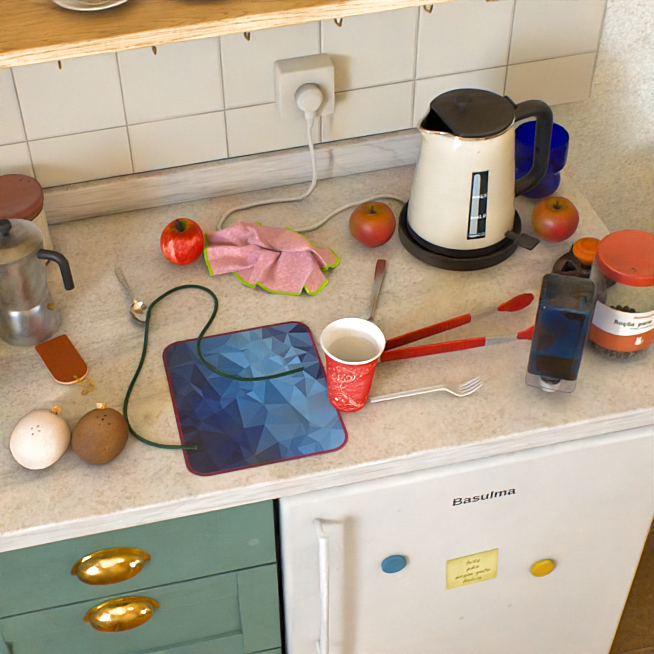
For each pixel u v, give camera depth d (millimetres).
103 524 1372
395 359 1511
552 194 1764
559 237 1644
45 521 1358
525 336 1522
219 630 1637
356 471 1401
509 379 1485
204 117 1718
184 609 1583
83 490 1390
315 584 1572
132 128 1706
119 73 1639
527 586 1690
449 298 1604
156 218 1775
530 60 1767
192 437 1440
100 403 1409
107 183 1748
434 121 1625
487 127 1523
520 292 1605
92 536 1417
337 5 1389
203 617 1606
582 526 1608
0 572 1430
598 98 1849
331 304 1609
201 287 1643
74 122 1679
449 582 1636
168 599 1545
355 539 1517
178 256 1657
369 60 1708
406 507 1491
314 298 1620
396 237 1709
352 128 1787
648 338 1469
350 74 1718
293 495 1441
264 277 1639
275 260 1680
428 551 1572
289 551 1508
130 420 1469
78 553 1435
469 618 1719
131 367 1539
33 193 1639
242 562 1520
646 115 1894
